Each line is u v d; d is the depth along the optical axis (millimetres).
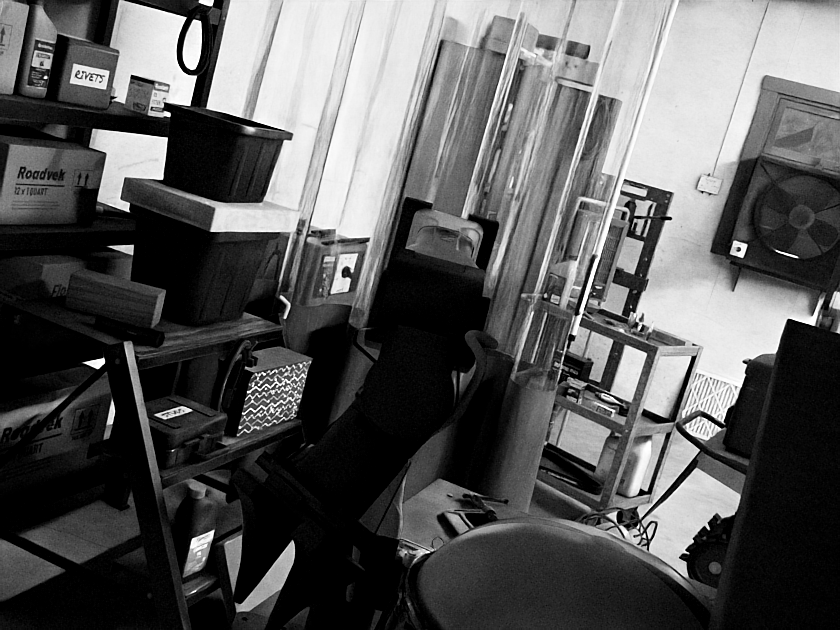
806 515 315
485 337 680
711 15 6055
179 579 2305
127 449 2298
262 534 709
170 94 3551
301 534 648
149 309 2522
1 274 2675
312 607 978
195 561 2366
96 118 2588
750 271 6100
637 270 6064
